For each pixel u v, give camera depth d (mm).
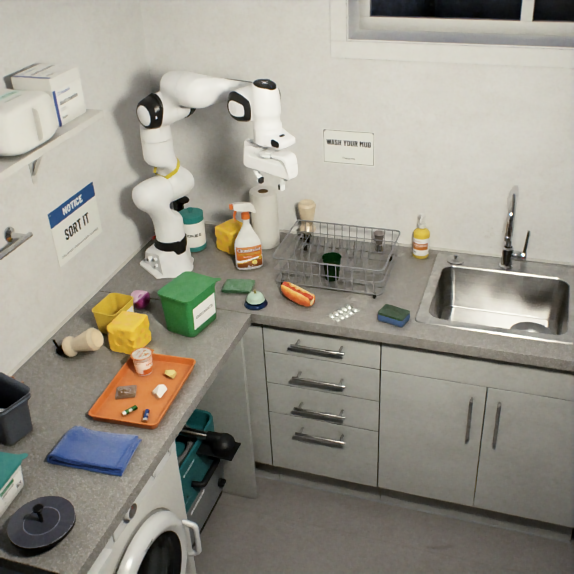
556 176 2680
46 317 2526
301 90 2811
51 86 2112
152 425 2108
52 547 1786
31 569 1752
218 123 2991
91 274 2756
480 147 2711
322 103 2812
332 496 3098
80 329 2578
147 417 2152
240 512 3044
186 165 3138
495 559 2803
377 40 2630
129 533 2101
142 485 1984
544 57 2478
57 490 1942
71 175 2557
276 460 3028
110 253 2864
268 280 2812
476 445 2667
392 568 2786
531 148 2656
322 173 2961
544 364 2362
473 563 2792
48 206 2457
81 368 2387
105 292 2782
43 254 2465
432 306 2663
